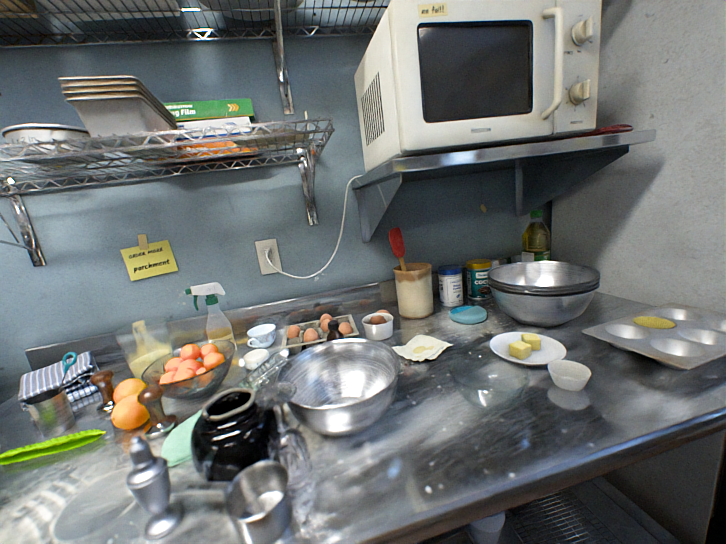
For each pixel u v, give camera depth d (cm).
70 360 84.3
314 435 52.2
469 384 60.1
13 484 50.8
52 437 61.9
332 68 94.3
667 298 85.6
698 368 55.4
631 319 69.6
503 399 54.5
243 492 40.3
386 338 84.5
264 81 91.0
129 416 58.4
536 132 68.7
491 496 38.2
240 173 94.6
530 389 56.1
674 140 78.0
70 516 43.3
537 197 108.8
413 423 51.8
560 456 41.9
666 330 62.9
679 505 92.2
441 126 63.7
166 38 82.8
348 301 106.3
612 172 93.9
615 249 97.1
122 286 93.9
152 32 81.9
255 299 103.6
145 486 36.6
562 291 70.1
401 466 43.8
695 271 78.5
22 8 68.8
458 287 100.7
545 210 121.5
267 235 100.2
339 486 42.0
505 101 66.6
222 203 95.3
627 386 53.4
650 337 61.2
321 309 104.7
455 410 53.5
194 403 66.8
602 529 89.6
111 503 44.5
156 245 93.5
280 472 41.0
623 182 91.4
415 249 112.7
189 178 91.9
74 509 44.3
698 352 56.1
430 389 60.2
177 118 81.6
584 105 69.9
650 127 82.4
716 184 71.9
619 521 91.0
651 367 57.5
